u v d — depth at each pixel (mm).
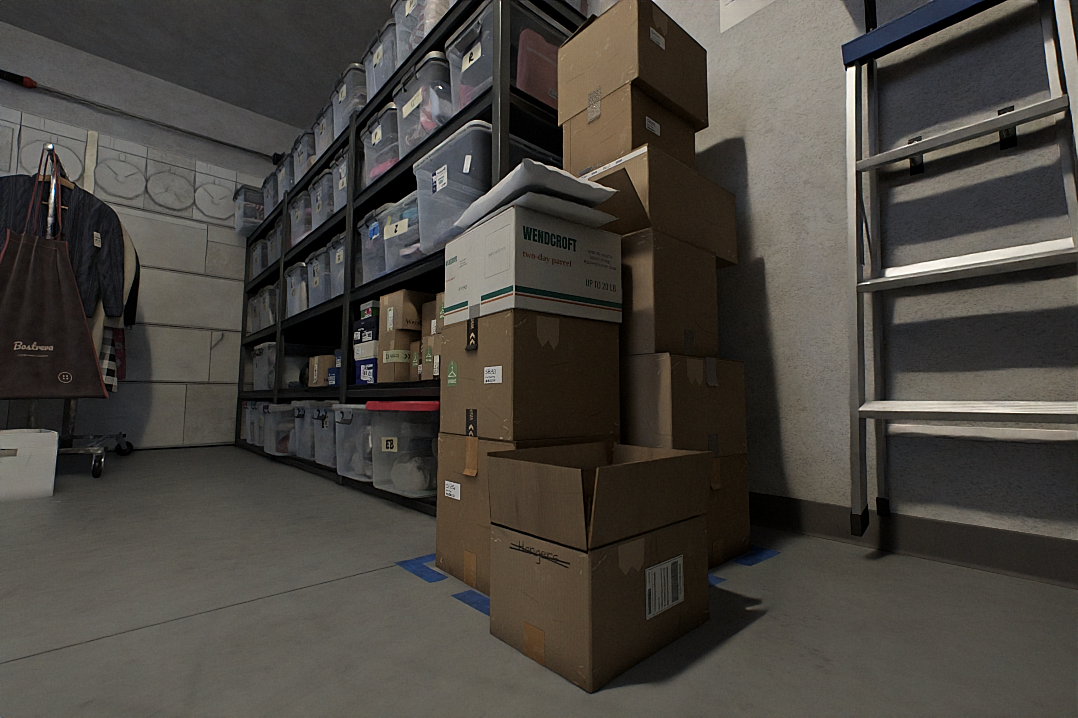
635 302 1165
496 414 984
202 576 1086
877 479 1274
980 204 1187
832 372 1401
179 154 4036
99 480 2379
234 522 1559
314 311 2700
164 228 3933
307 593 988
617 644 694
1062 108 994
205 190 4119
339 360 2427
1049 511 1073
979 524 1153
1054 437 1058
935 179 1254
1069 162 1038
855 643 793
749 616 887
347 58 3764
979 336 1173
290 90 4157
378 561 1181
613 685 672
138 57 3782
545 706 626
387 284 2001
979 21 1212
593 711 616
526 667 716
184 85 4107
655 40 1323
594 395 1083
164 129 4022
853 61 1260
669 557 798
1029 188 1126
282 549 1277
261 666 720
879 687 674
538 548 741
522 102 1532
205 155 4199
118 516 1646
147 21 3425
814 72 1491
